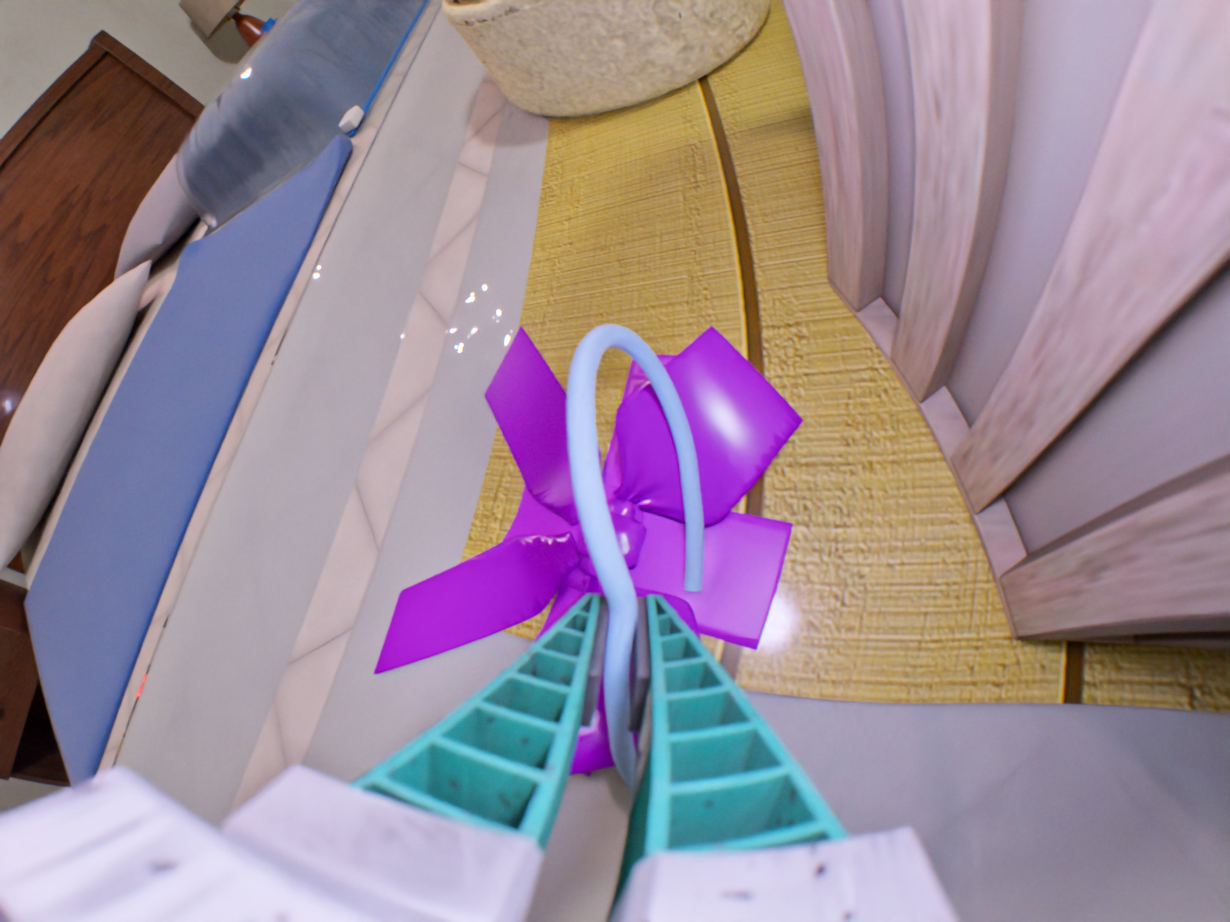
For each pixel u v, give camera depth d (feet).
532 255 0.757
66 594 1.710
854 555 0.251
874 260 0.264
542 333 0.668
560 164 0.806
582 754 0.288
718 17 0.508
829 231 0.304
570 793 0.340
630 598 0.235
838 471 0.294
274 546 0.906
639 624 0.223
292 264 1.521
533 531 0.531
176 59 5.249
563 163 0.801
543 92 0.805
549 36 0.671
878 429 0.271
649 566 0.406
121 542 1.488
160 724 0.871
